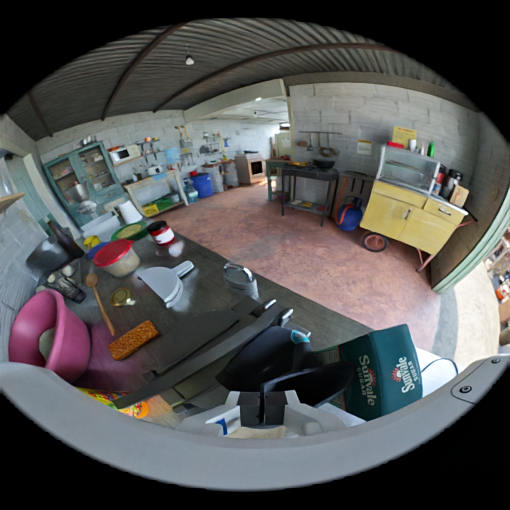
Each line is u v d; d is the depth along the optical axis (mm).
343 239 1653
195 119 2003
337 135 1204
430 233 858
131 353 217
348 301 1064
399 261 1282
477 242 447
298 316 264
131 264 390
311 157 1626
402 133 641
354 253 1460
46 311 225
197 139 2571
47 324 219
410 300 930
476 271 842
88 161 1494
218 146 2954
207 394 139
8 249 260
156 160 2333
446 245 929
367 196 1532
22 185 817
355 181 1504
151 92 899
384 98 504
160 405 137
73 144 1047
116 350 207
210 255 422
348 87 603
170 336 215
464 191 454
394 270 1208
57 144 910
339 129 1129
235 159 3249
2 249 218
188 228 2173
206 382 154
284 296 301
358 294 1095
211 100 1493
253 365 165
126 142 1738
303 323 251
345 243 1596
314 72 591
